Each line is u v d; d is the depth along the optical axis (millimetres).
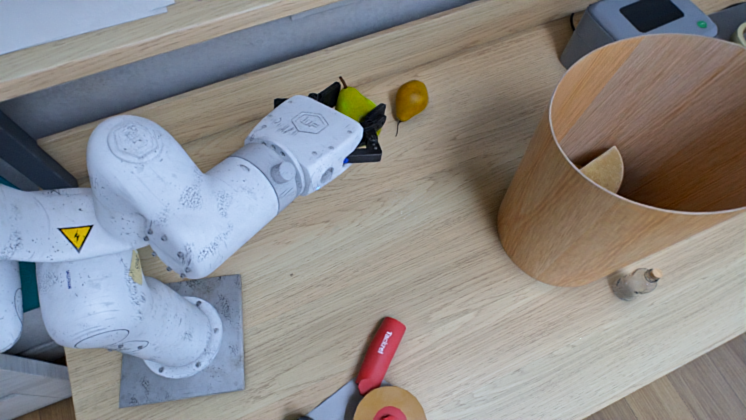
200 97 804
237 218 410
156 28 400
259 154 446
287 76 848
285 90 878
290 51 845
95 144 373
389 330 715
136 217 415
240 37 772
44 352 1486
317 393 707
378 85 960
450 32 932
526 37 1025
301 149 475
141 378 701
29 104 715
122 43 393
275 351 732
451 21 905
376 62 917
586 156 801
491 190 861
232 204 408
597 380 723
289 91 885
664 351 743
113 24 400
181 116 823
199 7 412
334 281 782
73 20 397
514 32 1023
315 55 835
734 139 585
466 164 884
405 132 912
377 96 948
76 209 449
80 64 389
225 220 401
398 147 897
